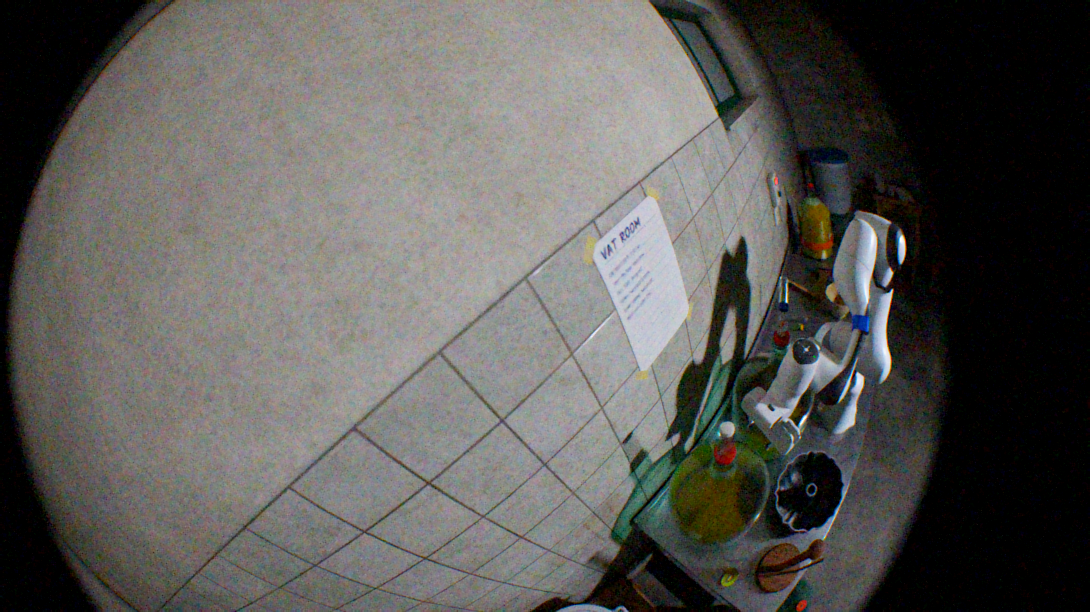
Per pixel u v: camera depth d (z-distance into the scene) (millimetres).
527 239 369
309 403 312
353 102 244
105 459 160
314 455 328
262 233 248
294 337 290
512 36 277
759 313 820
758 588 309
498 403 409
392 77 249
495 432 420
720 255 580
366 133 262
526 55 294
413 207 306
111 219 134
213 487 271
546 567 617
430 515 417
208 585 269
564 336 425
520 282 376
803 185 1240
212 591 273
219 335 251
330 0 167
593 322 441
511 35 276
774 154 756
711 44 605
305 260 276
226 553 286
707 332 620
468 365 376
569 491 537
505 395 410
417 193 304
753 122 613
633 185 418
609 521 666
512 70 296
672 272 498
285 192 247
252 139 210
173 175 174
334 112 240
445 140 297
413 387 355
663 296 500
